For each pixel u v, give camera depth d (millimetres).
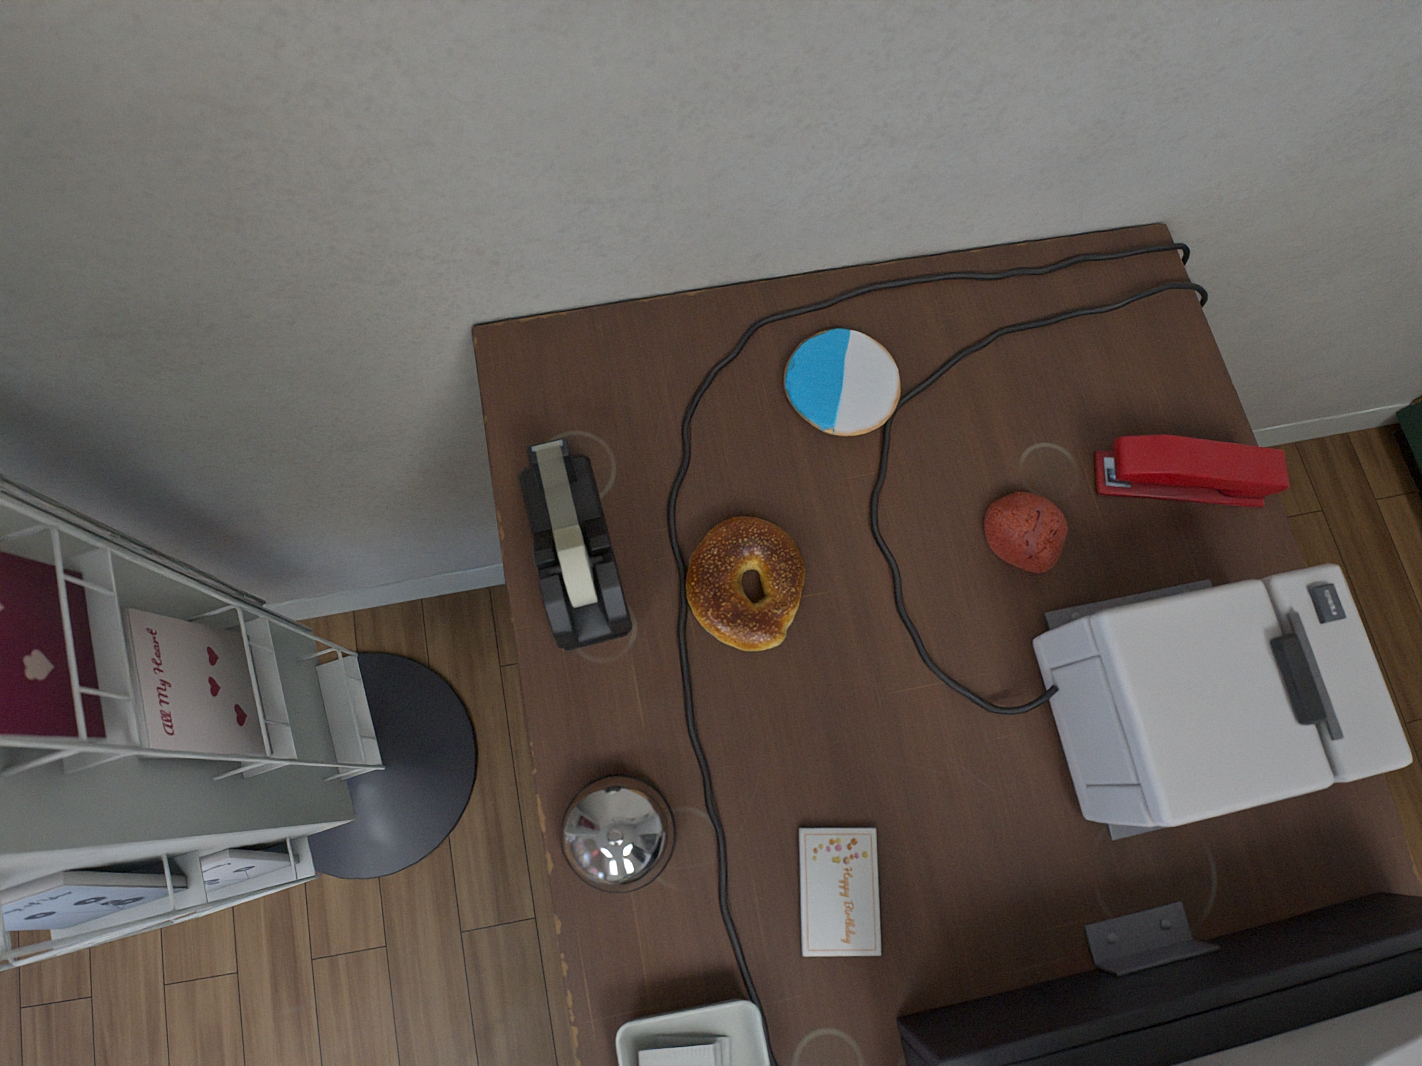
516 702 1564
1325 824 647
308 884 1465
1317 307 1089
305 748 946
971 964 615
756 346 756
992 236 786
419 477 1073
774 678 672
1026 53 568
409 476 1064
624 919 619
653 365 748
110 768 585
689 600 672
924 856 636
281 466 964
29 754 508
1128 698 554
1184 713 550
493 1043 1400
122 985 1408
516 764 1532
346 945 1438
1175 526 716
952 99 600
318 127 517
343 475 1022
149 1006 1400
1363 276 1020
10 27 409
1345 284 1034
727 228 700
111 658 556
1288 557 710
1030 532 683
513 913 1460
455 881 1473
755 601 690
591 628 658
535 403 736
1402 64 640
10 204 519
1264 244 895
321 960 1430
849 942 611
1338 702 555
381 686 1547
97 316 644
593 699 665
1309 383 1399
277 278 648
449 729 1531
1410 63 640
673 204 657
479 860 1484
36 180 506
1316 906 629
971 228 766
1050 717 668
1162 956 594
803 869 625
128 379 735
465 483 1121
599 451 724
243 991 1412
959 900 627
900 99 591
